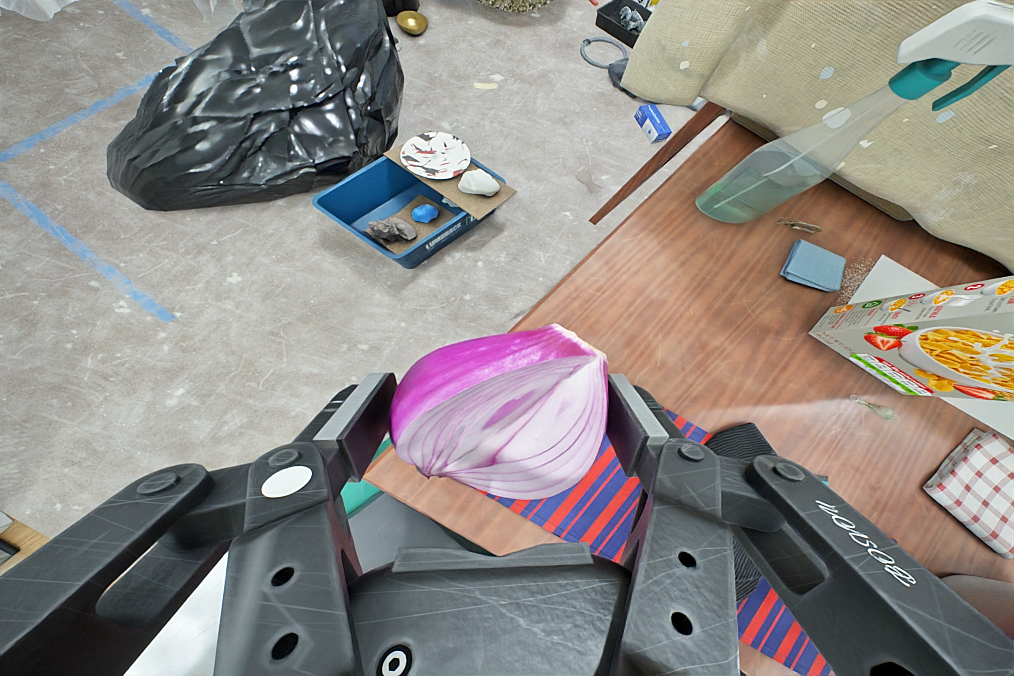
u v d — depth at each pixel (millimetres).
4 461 928
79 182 1107
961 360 357
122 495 56
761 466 69
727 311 458
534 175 1326
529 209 1292
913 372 414
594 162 1374
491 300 1198
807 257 481
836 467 430
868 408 454
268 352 1070
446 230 1085
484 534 364
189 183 1000
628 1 1513
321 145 1004
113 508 53
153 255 1088
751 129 522
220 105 896
